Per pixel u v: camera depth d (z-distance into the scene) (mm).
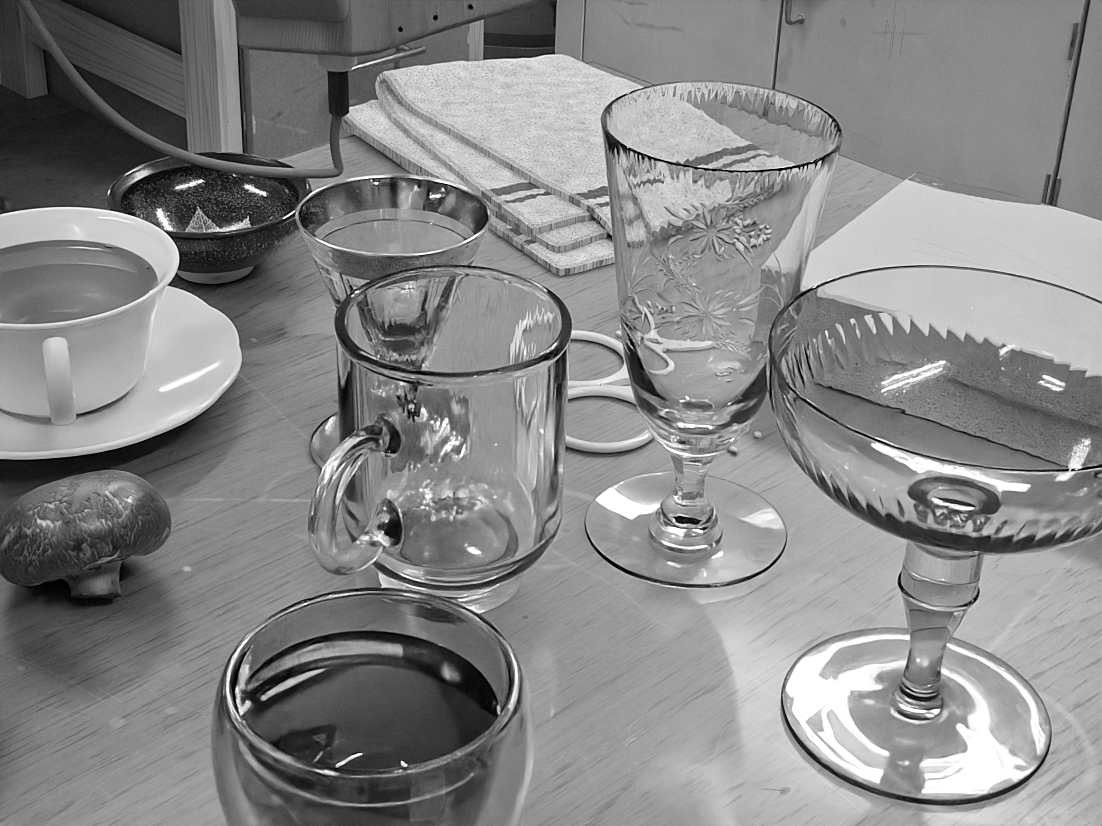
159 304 791
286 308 826
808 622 636
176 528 672
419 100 1012
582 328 819
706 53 2766
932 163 2531
